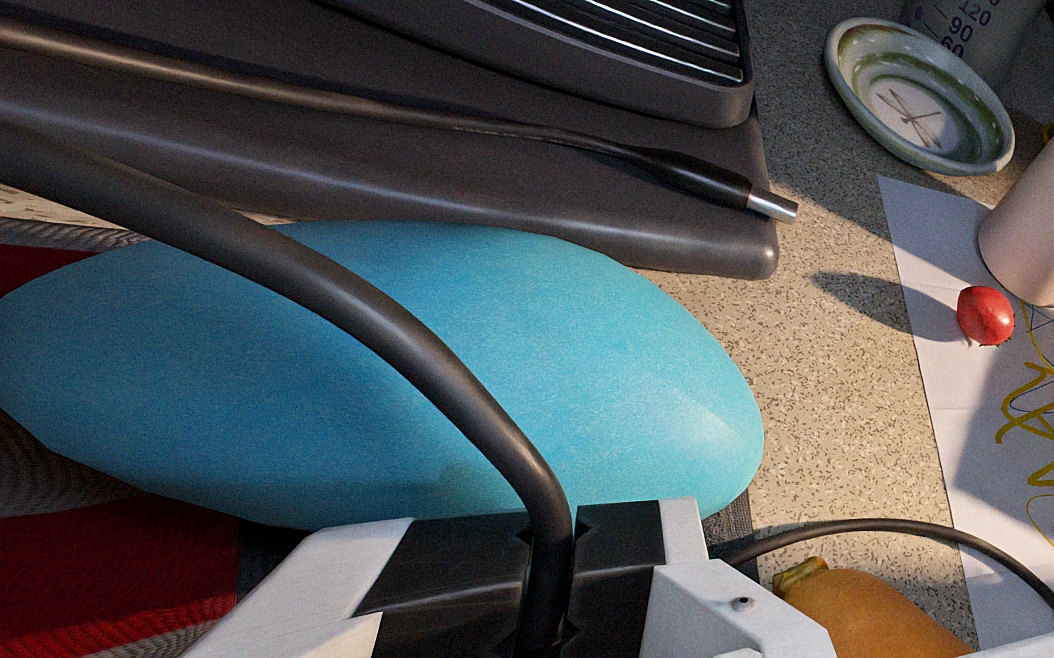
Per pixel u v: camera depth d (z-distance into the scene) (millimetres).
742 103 181
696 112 176
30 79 128
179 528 114
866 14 322
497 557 70
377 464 89
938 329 228
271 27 147
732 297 189
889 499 180
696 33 179
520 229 149
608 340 101
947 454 199
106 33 136
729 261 176
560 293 99
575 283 102
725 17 189
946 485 192
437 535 71
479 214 145
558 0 178
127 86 132
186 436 88
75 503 113
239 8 147
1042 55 415
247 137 134
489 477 93
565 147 162
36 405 90
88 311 89
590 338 99
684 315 120
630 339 104
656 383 105
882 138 241
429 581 66
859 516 172
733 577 76
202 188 134
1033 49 413
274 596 64
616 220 159
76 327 89
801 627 70
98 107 129
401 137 144
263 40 145
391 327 61
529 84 167
